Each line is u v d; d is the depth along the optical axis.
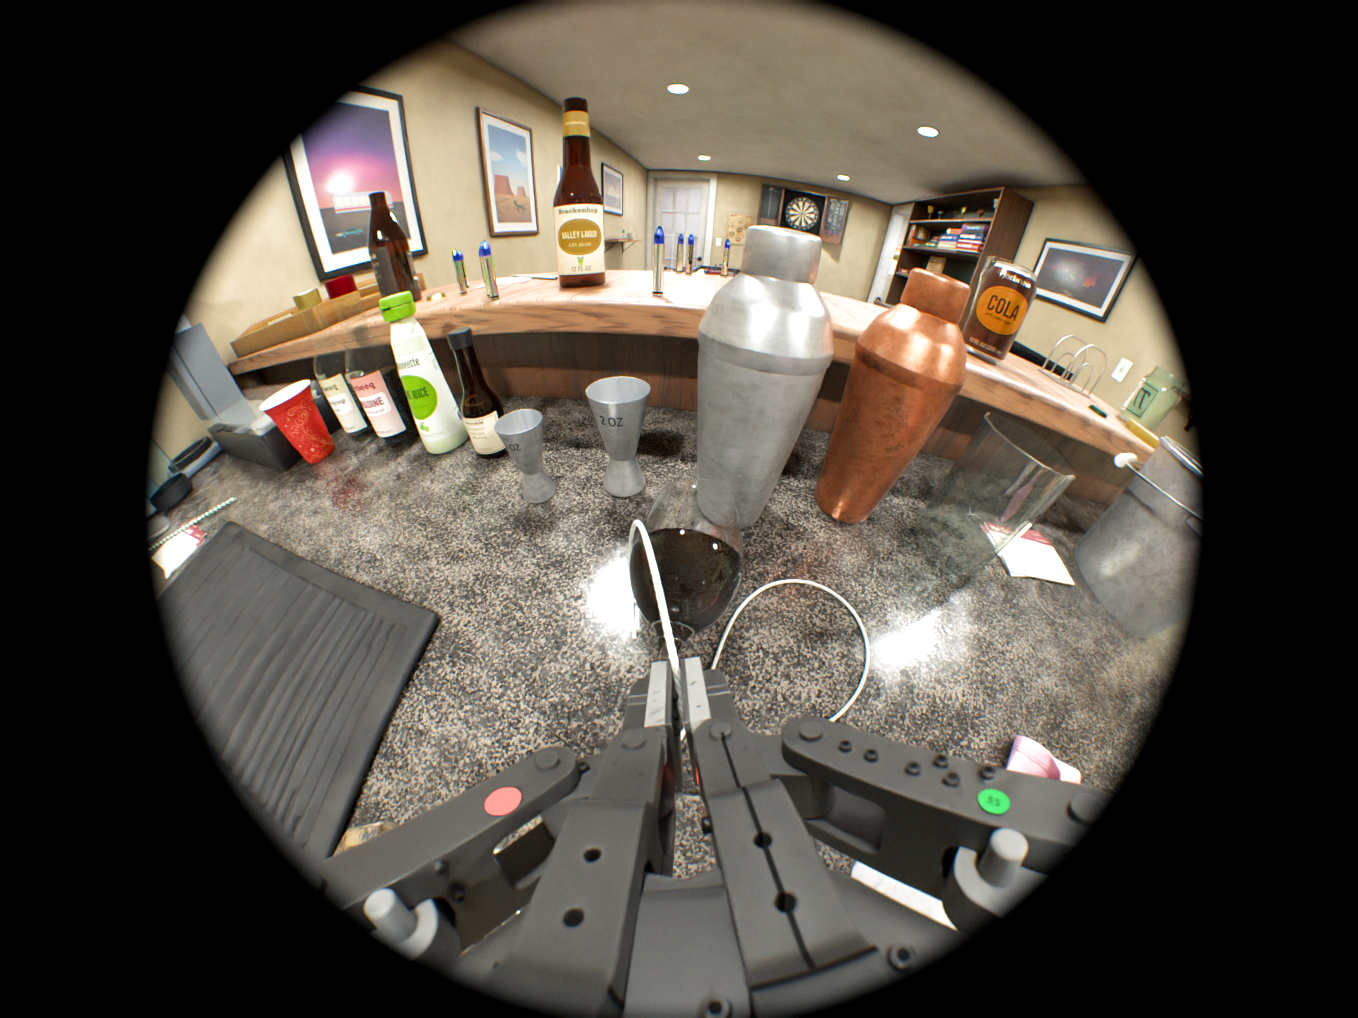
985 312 0.254
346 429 0.330
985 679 0.171
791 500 0.307
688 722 0.066
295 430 0.276
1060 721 0.134
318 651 0.154
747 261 0.147
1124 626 0.178
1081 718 0.130
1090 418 0.228
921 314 0.160
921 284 0.152
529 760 0.053
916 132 1.000
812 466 0.351
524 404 0.430
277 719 0.111
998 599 0.222
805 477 0.335
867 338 0.193
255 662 0.129
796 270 0.139
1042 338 1.188
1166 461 0.139
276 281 0.432
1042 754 0.108
